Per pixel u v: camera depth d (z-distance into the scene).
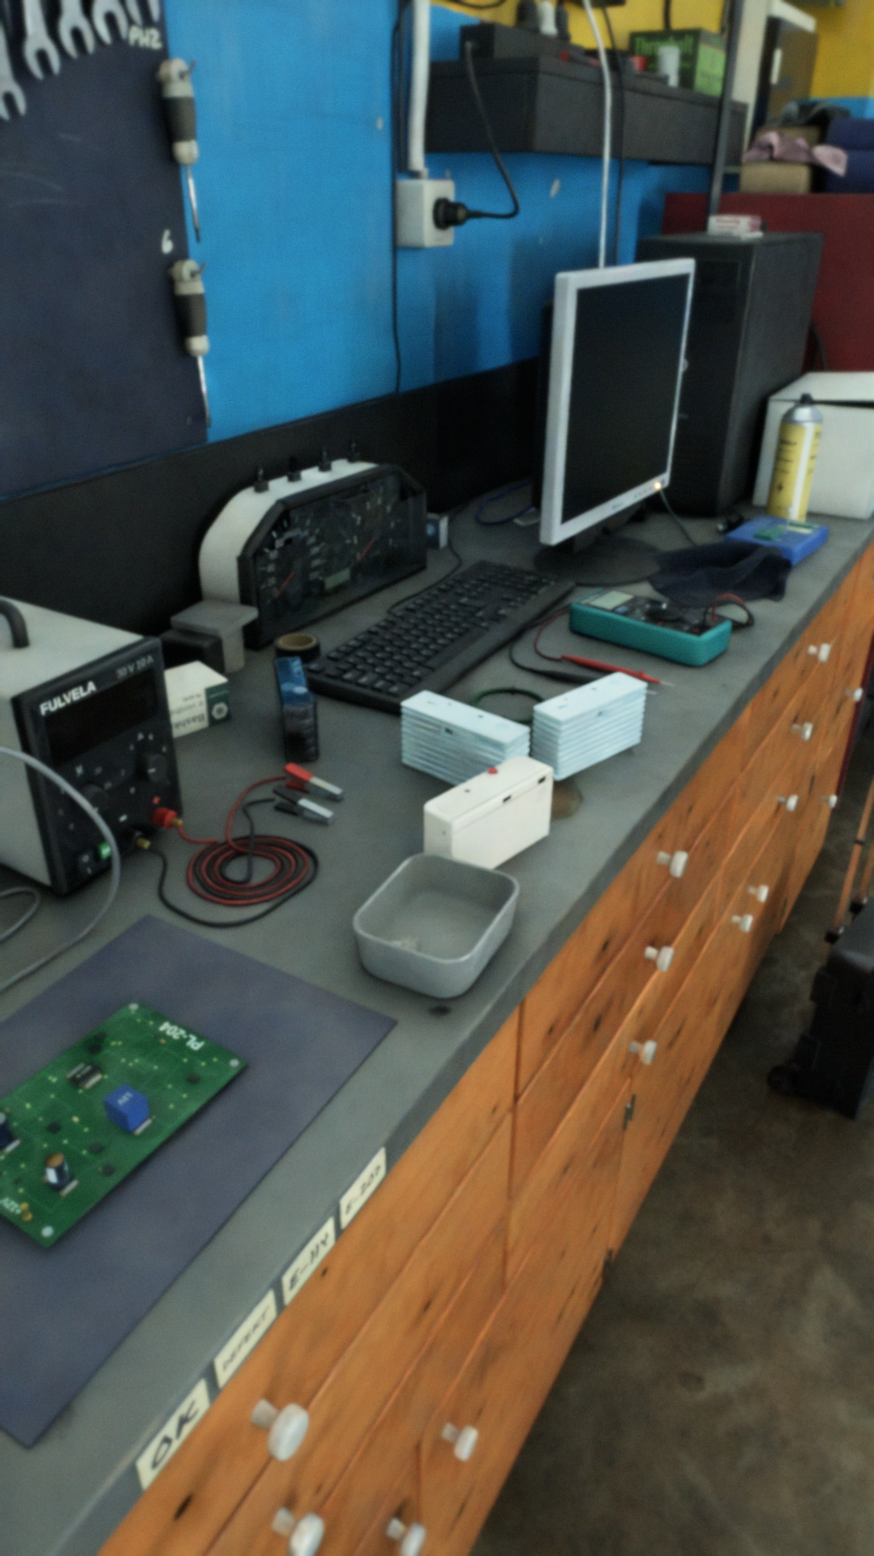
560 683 1.119
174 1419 0.455
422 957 0.661
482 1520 1.097
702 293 1.532
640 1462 1.275
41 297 0.960
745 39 2.238
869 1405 1.336
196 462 1.184
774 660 1.214
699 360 1.575
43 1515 0.416
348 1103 0.604
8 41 0.870
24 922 0.746
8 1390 0.457
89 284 1.002
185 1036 0.639
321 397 1.383
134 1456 0.437
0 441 0.963
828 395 1.657
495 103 1.329
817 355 2.012
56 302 0.975
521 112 1.317
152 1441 0.446
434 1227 0.711
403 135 1.368
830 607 1.511
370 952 0.684
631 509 1.621
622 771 0.951
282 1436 0.522
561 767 0.933
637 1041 1.136
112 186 0.995
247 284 1.209
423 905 0.765
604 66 1.420
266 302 1.245
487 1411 0.986
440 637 1.182
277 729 1.019
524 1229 0.925
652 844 0.958
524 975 0.719
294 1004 0.674
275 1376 0.550
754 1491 1.247
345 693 1.065
